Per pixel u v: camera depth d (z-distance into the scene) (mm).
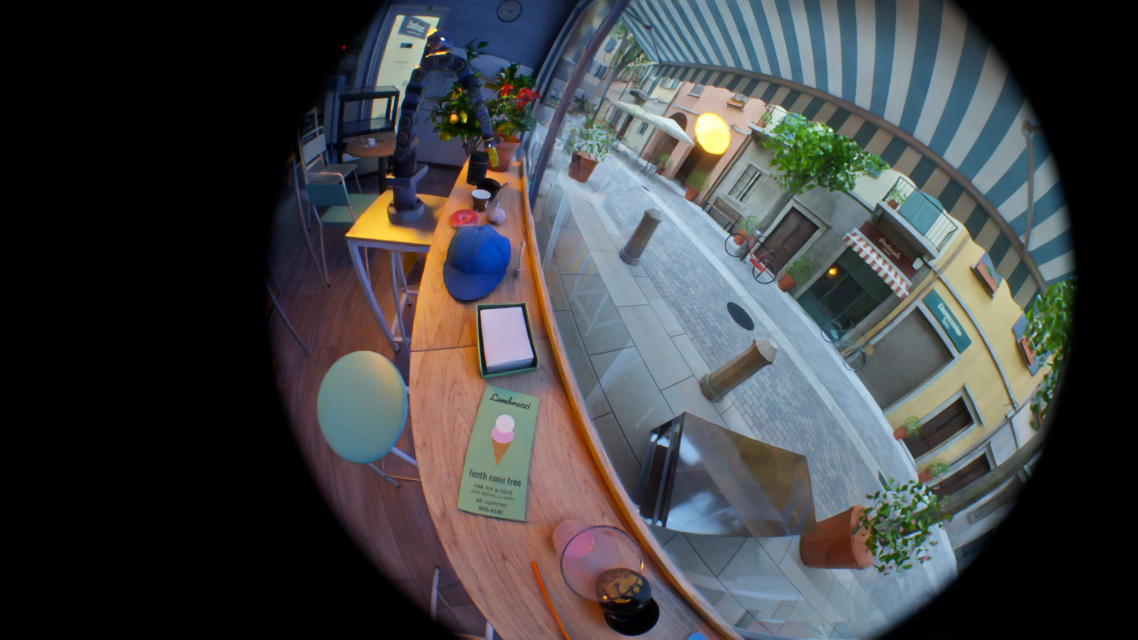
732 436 1142
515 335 360
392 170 368
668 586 178
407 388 353
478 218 515
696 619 128
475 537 123
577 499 248
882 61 525
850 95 936
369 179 976
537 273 507
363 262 724
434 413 206
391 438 207
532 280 517
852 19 433
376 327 653
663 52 2083
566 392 377
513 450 249
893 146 886
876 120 895
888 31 337
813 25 652
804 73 1086
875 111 867
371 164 904
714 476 893
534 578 119
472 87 390
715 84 1817
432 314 298
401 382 304
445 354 276
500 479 206
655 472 1013
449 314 324
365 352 256
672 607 145
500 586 83
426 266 341
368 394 214
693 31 1386
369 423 180
